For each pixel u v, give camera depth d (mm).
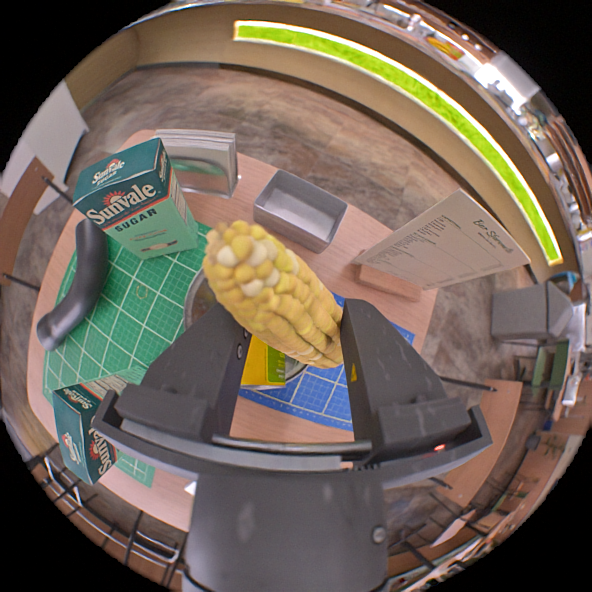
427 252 224
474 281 1378
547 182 714
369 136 1362
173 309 270
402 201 1310
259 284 73
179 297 274
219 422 68
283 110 1248
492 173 1233
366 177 1276
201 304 265
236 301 74
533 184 923
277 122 1217
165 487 220
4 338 480
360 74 1078
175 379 72
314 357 128
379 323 106
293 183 296
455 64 497
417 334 341
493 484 1283
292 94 1301
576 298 1926
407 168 1385
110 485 184
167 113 1071
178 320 270
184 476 54
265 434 273
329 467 50
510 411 343
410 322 340
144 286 264
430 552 737
